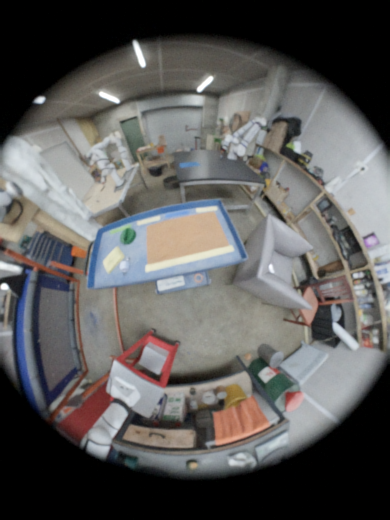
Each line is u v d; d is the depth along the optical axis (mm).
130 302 1098
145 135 2198
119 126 1459
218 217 415
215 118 1920
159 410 257
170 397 400
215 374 744
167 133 2347
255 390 503
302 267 1209
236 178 912
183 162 1108
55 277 745
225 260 341
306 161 596
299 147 581
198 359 841
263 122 509
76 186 842
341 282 564
